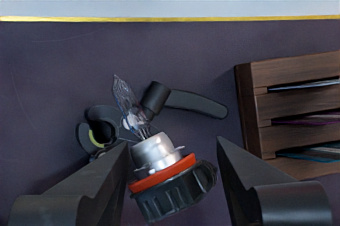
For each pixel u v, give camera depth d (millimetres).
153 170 205
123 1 387
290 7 423
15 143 368
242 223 195
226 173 206
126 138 368
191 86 402
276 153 391
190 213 404
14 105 367
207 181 225
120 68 387
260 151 386
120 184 210
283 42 422
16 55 367
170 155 206
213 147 408
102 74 383
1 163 366
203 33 404
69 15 376
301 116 396
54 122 375
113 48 385
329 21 433
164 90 377
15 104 367
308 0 428
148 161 206
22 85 368
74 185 182
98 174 191
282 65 387
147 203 208
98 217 178
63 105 376
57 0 374
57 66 374
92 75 381
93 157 368
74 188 180
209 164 231
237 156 199
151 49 393
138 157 207
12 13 366
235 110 412
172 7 397
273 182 175
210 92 406
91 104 381
